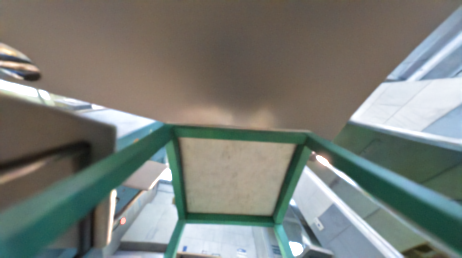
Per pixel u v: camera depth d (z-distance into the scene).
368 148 2.562
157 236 2.163
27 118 0.190
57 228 0.124
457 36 2.349
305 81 0.412
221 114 0.461
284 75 0.403
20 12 0.357
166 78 0.407
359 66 0.397
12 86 3.813
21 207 0.121
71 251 0.824
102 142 0.206
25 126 0.195
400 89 1.187
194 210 0.526
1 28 0.373
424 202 0.158
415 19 0.360
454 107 0.959
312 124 0.479
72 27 0.362
